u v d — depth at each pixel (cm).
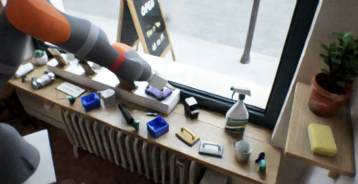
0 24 74.1
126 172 177.0
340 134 71.7
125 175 175.0
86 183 168.6
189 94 136.5
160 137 120.0
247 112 117.3
